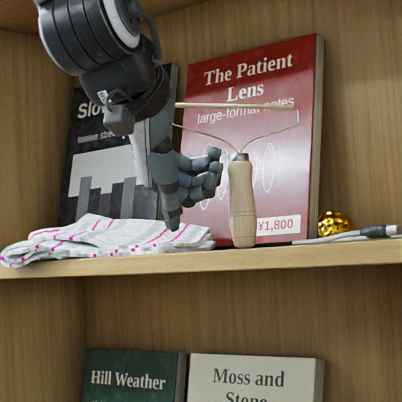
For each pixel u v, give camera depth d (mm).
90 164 1193
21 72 1212
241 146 1009
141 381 1136
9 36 1199
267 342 1039
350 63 971
